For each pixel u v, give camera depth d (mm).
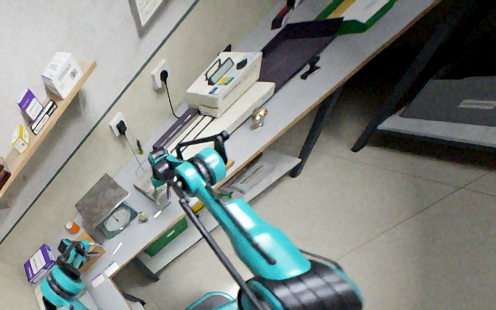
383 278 976
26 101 818
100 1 755
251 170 1285
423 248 931
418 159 1020
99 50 859
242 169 1336
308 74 805
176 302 1548
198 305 1249
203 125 981
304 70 833
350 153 1187
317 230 1174
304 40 851
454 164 948
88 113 1024
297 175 1297
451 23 685
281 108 844
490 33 786
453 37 953
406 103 1106
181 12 879
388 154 1090
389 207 1032
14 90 840
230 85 832
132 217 1136
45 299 493
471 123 842
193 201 964
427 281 898
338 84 755
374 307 966
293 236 1234
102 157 1243
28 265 1607
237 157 897
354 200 1118
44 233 1512
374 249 1020
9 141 970
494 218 845
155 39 912
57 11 729
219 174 442
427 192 972
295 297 323
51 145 1065
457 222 897
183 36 949
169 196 977
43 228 1471
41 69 827
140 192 1191
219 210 427
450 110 856
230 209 410
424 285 900
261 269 369
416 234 955
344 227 1110
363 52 728
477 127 834
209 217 1410
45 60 812
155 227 1052
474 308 813
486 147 819
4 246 1444
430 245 922
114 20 809
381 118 985
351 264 1053
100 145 1179
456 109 843
